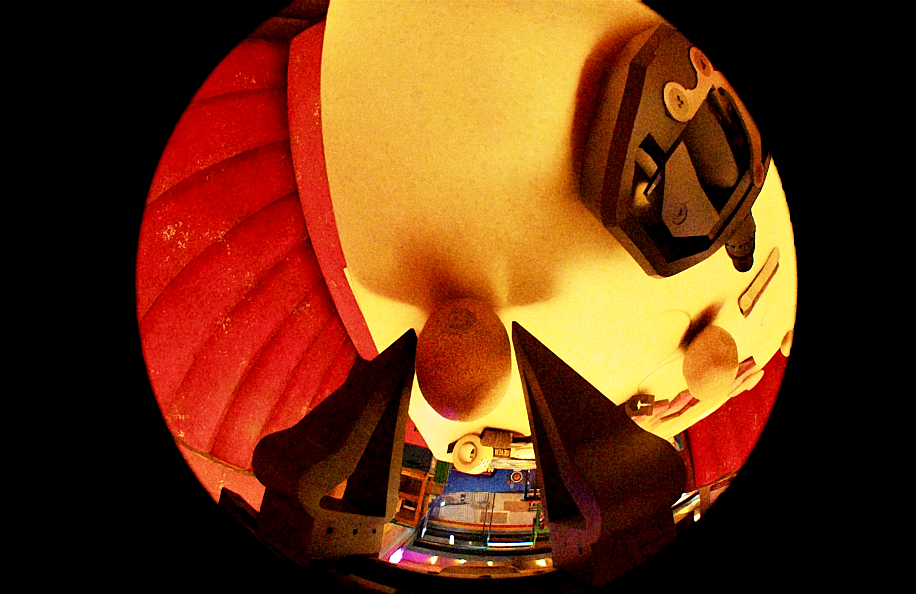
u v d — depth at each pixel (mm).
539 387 52
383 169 66
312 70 206
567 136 51
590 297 86
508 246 78
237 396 247
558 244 74
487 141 57
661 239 53
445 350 64
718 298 70
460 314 74
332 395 53
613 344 104
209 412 153
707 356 66
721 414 318
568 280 83
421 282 95
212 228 192
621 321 92
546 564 1342
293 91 229
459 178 66
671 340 96
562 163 57
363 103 51
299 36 139
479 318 75
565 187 61
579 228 69
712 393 59
